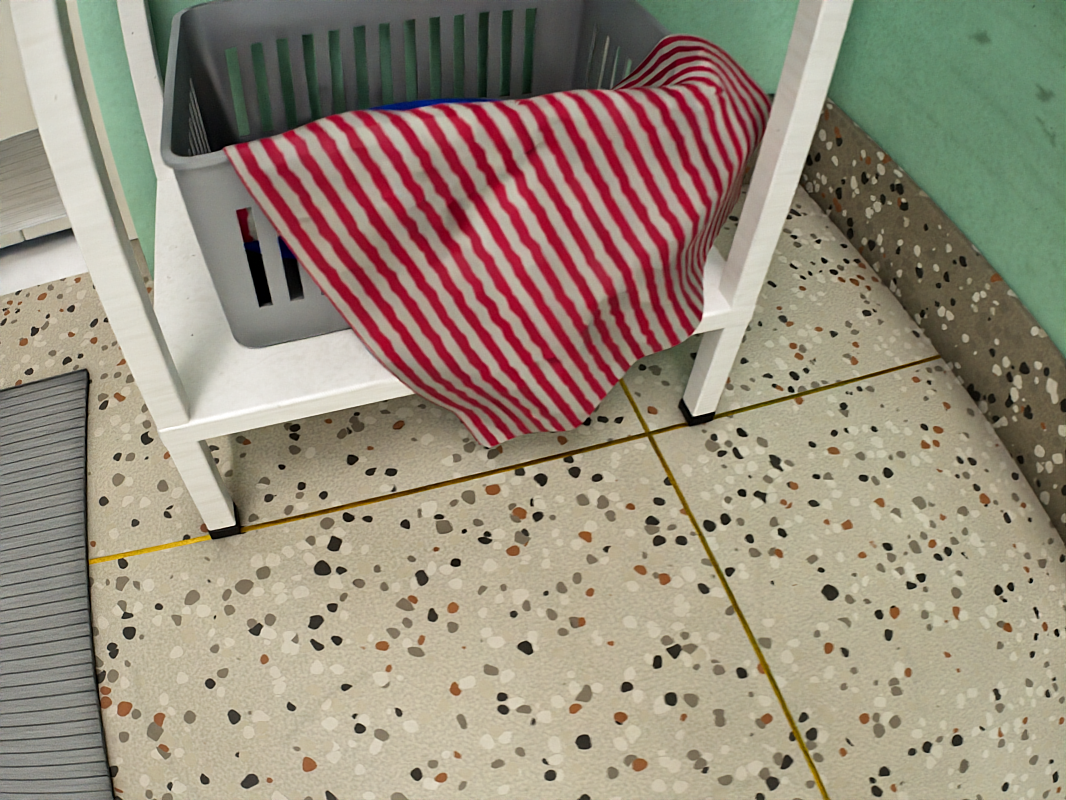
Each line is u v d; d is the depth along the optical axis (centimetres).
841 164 82.2
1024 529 60.8
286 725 48.5
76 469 58.9
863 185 79.6
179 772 45.4
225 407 47.6
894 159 74.8
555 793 46.8
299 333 50.6
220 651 51.4
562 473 62.8
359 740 48.3
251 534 57.5
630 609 55.6
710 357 60.2
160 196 60.9
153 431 62.9
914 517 61.4
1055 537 60.3
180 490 59.5
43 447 59.9
